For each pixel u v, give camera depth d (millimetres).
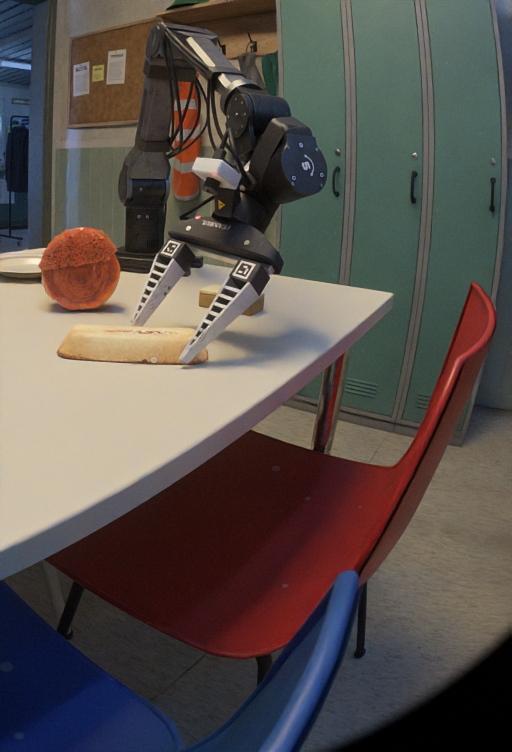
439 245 1474
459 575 798
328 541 547
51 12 3202
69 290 646
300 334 563
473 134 1351
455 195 1421
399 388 1589
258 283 476
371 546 283
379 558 315
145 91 856
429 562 886
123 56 2943
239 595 464
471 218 1385
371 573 326
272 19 2263
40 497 262
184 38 698
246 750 81
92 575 488
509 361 1605
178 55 717
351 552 500
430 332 1506
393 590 826
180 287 805
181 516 640
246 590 473
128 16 2911
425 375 1518
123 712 285
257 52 2344
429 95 1446
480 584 735
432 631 647
